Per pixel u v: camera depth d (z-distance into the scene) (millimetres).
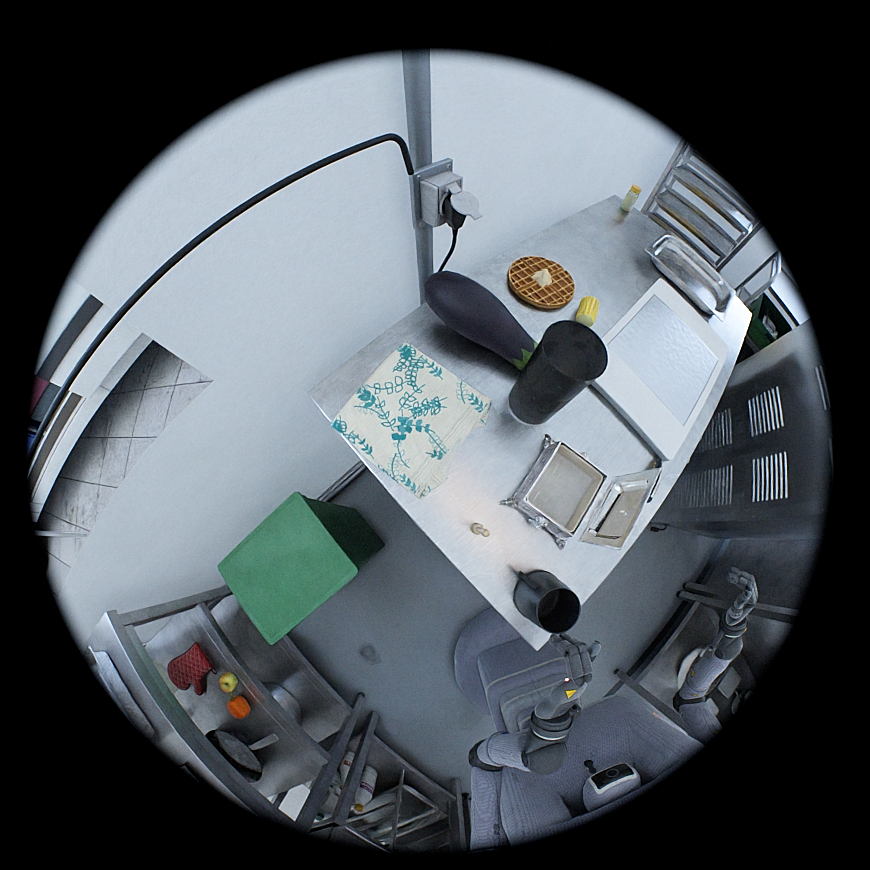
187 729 406
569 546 478
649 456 511
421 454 514
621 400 519
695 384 526
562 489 482
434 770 1040
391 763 933
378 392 548
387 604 1275
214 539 860
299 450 881
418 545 1338
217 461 614
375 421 530
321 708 980
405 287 628
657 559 1273
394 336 585
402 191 396
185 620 785
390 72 192
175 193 183
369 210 394
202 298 319
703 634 981
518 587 451
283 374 576
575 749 398
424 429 526
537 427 531
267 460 783
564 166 589
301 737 689
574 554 474
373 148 296
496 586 466
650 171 884
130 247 187
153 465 455
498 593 463
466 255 685
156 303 267
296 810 756
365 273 513
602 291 611
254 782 580
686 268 645
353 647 1225
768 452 628
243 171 220
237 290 354
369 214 401
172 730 374
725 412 868
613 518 387
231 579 721
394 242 491
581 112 408
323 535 750
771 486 591
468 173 443
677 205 968
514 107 335
